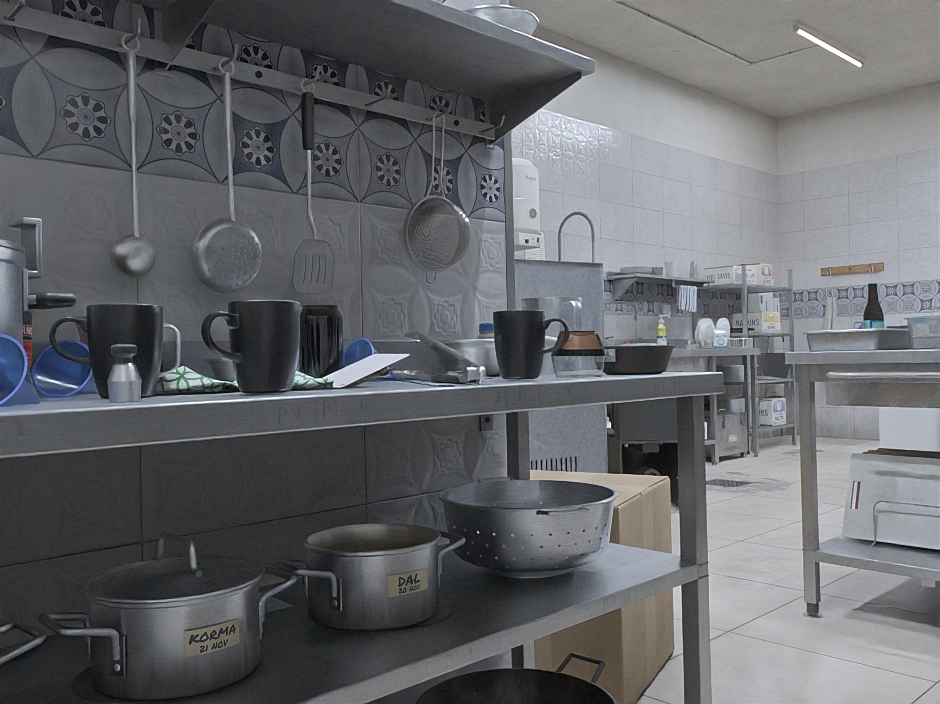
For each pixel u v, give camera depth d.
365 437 1.680
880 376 2.568
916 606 2.905
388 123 1.738
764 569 3.427
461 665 1.138
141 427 0.810
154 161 1.393
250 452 1.503
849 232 8.312
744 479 5.821
